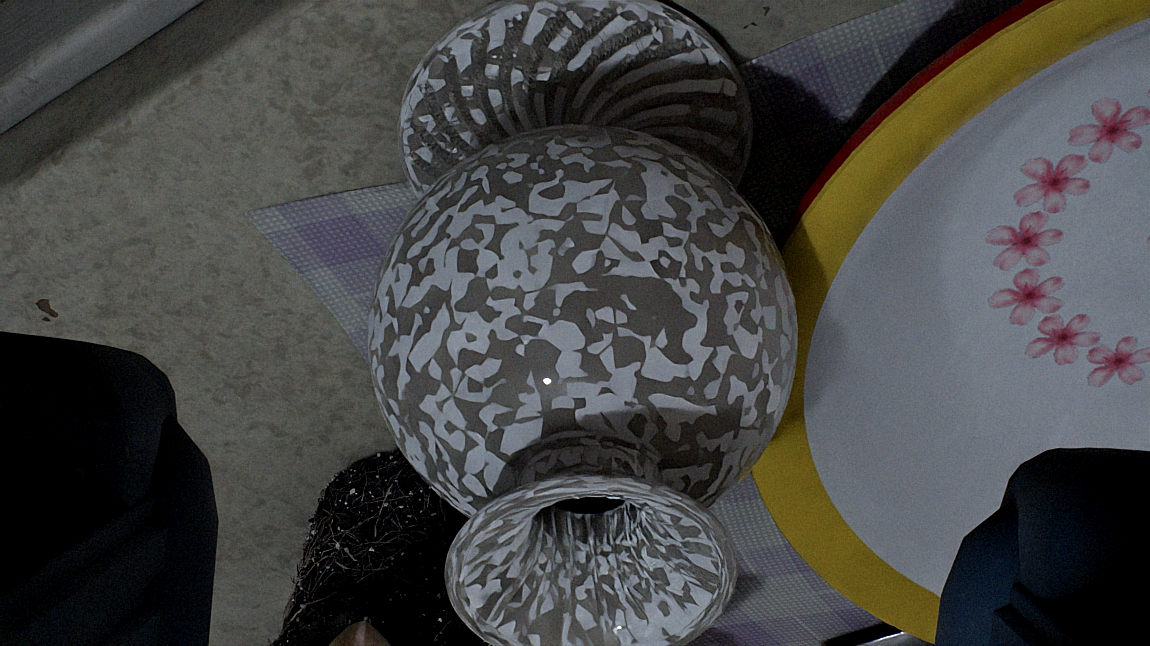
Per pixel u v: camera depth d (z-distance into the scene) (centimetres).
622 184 32.2
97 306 42.8
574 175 32.3
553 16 37.2
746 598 51.8
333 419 45.9
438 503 44.7
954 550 44.2
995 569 10.3
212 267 42.2
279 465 47.0
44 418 9.6
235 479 47.2
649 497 29.3
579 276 31.2
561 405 31.3
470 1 37.6
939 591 44.0
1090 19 32.6
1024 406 45.1
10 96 46.2
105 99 40.3
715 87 38.4
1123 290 42.9
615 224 31.6
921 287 41.7
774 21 38.4
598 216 31.7
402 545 43.6
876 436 42.1
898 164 34.7
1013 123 39.1
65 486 9.6
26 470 9.6
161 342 43.8
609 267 31.3
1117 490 9.7
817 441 40.4
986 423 44.6
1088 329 43.7
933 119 33.9
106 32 45.0
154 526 10.2
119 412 9.7
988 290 42.7
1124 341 44.1
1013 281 42.6
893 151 34.4
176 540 10.3
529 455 31.7
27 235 41.2
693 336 31.5
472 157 34.0
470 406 31.8
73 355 9.9
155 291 42.6
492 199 32.3
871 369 41.2
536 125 38.3
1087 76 38.6
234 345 44.0
